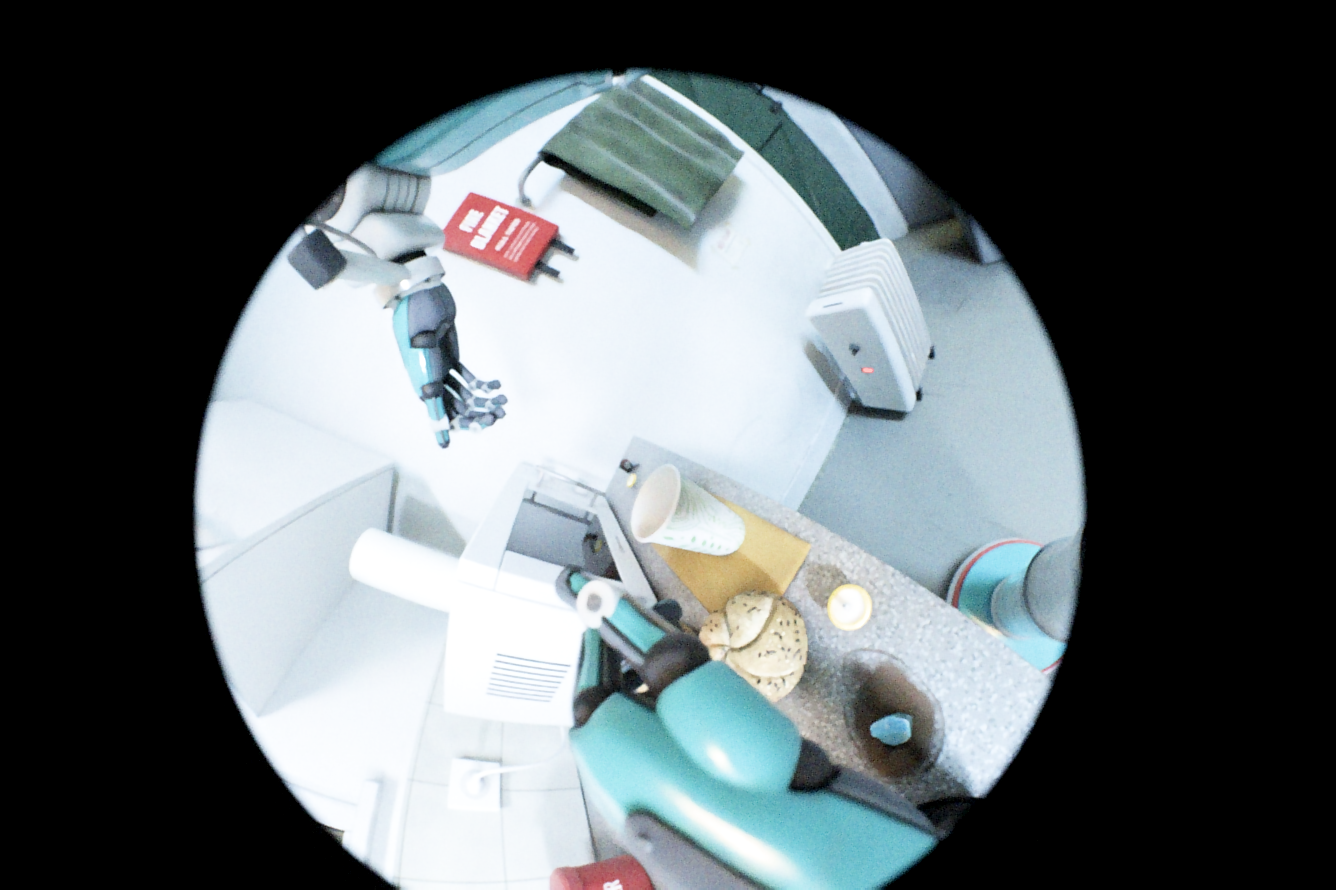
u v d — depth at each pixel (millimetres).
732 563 273
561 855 204
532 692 333
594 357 638
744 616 182
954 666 76
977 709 54
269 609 157
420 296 84
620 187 355
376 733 228
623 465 631
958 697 67
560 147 266
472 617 250
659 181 383
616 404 711
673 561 369
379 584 312
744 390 806
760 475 975
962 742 52
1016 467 334
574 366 633
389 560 320
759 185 472
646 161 337
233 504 118
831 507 966
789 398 872
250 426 202
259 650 126
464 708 312
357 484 369
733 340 721
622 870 151
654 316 631
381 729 239
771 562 229
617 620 53
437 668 405
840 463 976
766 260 618
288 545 198
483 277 454
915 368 581
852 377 743
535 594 263
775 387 835
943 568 512
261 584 144
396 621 435
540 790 298
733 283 636
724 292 644
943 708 71
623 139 285
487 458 659
